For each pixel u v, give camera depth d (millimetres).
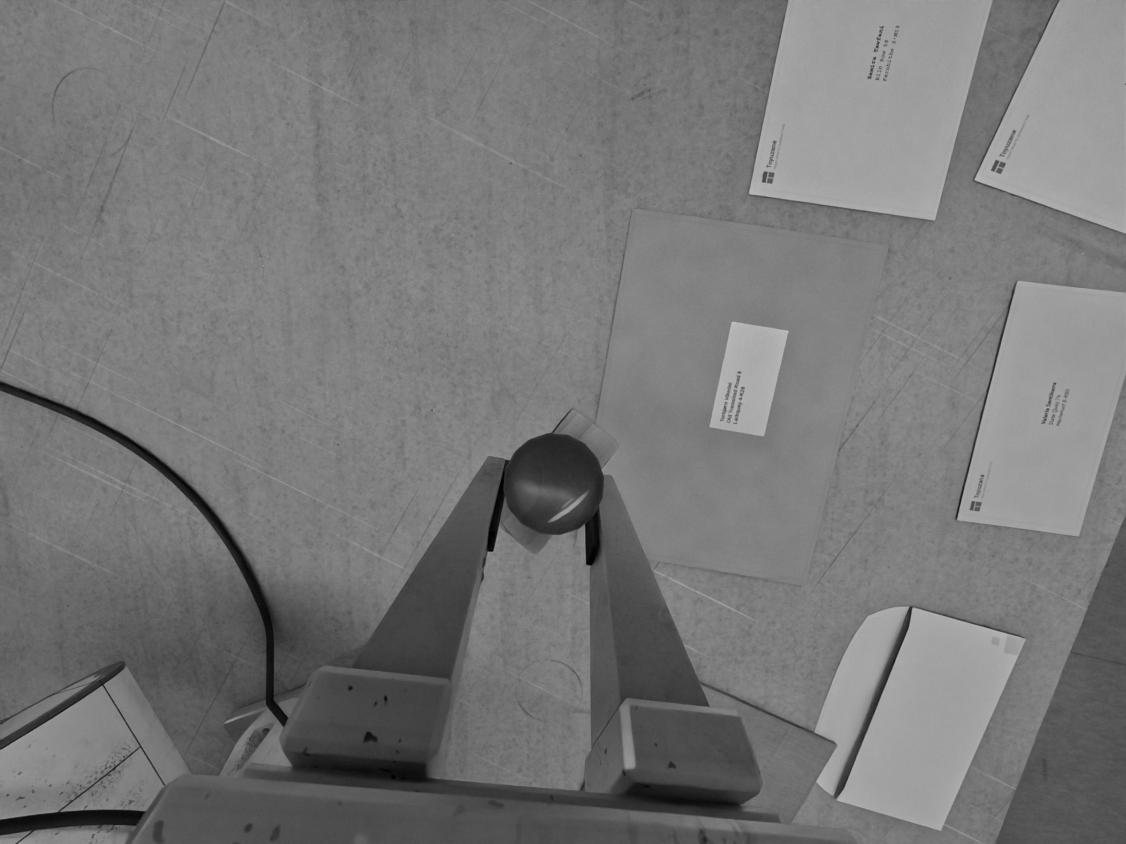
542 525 111
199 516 405
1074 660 1171
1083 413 352
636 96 342
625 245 356
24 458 406
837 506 373
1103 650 1164
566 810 53
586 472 112
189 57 355
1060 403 352
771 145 339
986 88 329
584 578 393
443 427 382
